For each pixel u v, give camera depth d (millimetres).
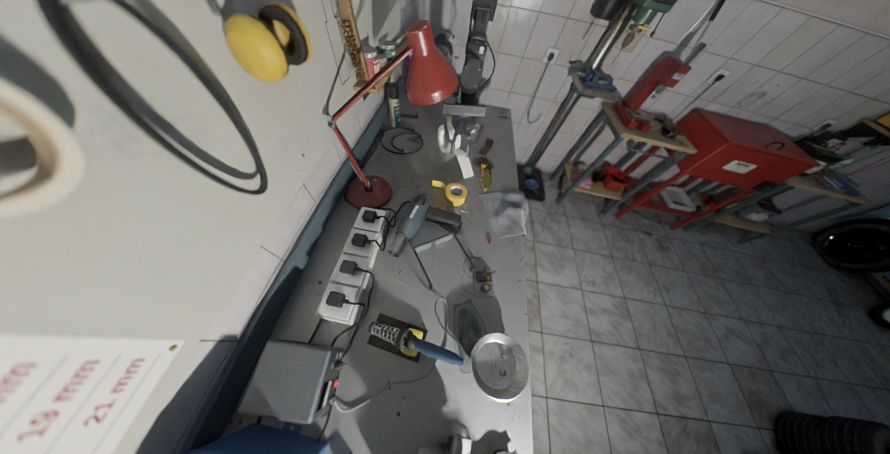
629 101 1373
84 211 166
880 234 1697
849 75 1081
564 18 1168
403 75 1128
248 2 262
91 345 182
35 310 148
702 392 1234
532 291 1501
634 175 2019
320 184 579
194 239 261
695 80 1282
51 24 119
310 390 347
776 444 1110
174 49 181
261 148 337
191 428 319
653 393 1213
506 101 1657
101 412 193
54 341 159
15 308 139
